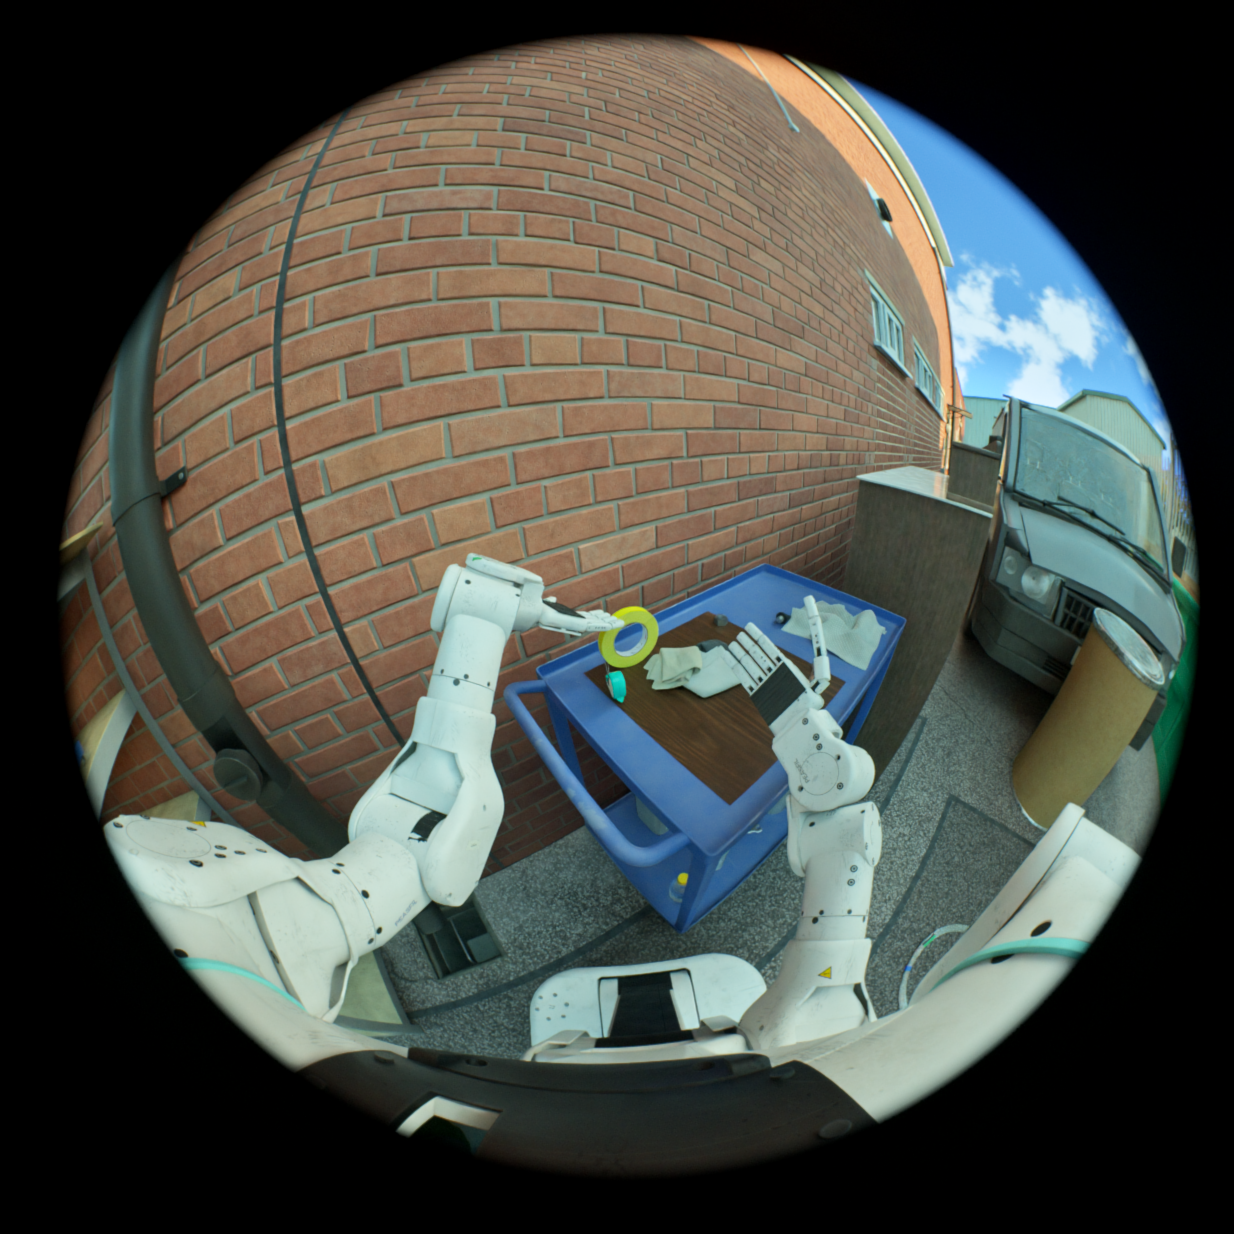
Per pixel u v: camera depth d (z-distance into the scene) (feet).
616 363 2.068
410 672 2.000
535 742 1.638
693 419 2.643
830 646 2.418
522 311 1.558
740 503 3.401
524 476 2.036
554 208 1.245
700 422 2.699
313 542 1.377
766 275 2.432
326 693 1.647
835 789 0.939
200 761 0.955
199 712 0.751
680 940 2.503
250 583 1.167
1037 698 3.829
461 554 1.974
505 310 1.500
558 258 1.480
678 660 2.297
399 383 1.362
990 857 2.014
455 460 1.753
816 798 0.979
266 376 0.832
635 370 2.177
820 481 4.359
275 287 0.564
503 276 1.375
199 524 0.825
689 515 3.037
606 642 2.247
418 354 1.350
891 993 1.216
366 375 1.226
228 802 1.128
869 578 2.906
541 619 1.717
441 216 0.927
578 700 2.168
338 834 1.563
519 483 2.038
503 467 1.932
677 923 2.178
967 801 2.927
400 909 0.553
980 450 1.609
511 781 2.878
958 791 3.133
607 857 3.473
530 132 0.691
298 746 1.563
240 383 0.728
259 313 0.592
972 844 2.341
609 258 1.644
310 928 0.276
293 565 1.333
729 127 1.080
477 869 0.865
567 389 1.958
